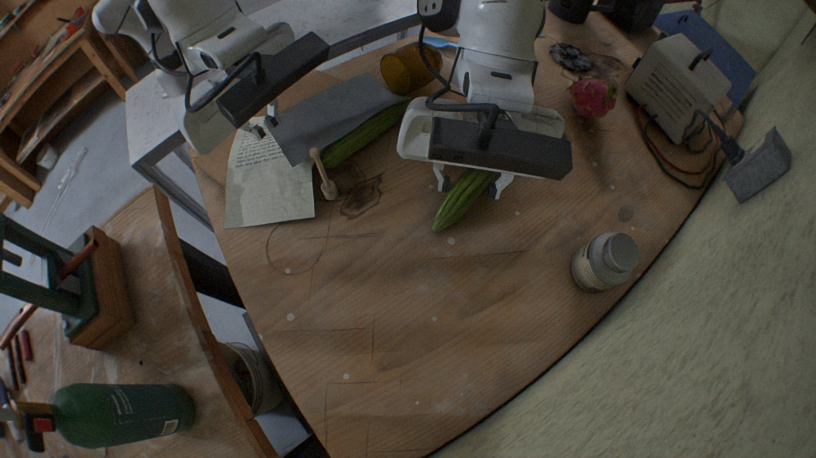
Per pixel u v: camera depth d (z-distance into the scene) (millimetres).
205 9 249
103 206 1469
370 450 339
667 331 221
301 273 421
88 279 339
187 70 292
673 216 454
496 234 441
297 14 859
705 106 389
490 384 369
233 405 380
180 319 412
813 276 82
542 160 252
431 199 460
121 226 468
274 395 1010
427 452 338
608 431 165
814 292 75
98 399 200
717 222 311
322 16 847
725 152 275
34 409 120
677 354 177
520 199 461
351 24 824
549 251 432
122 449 321
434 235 441
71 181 1554
